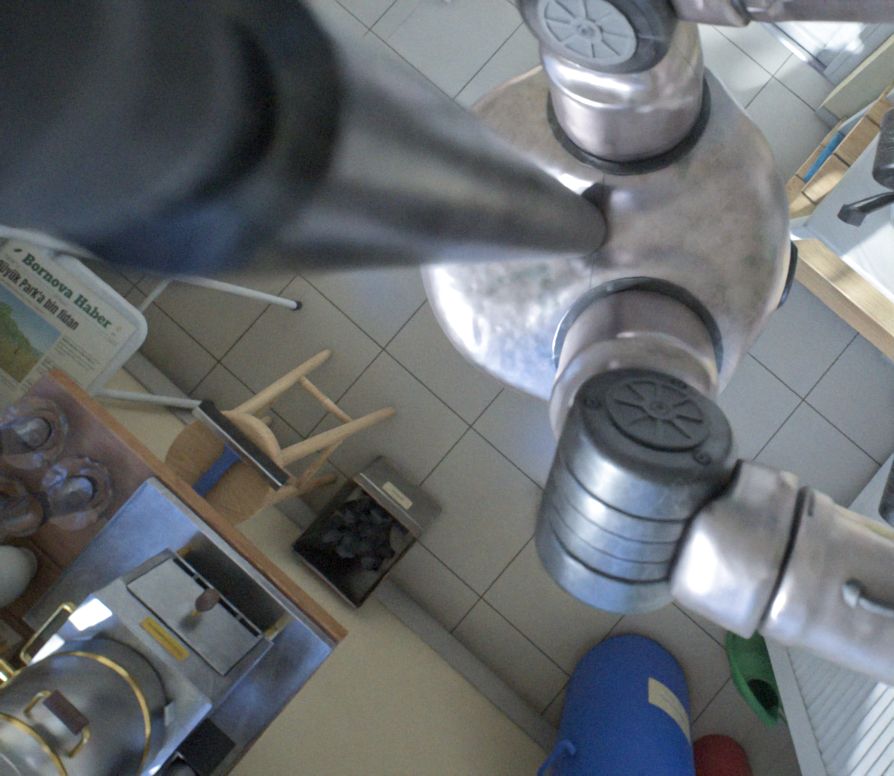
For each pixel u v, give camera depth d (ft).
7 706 2.047
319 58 0.285
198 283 4.666
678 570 1.084
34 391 3.006
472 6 5.658
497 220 0.587
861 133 4.026
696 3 1.157
